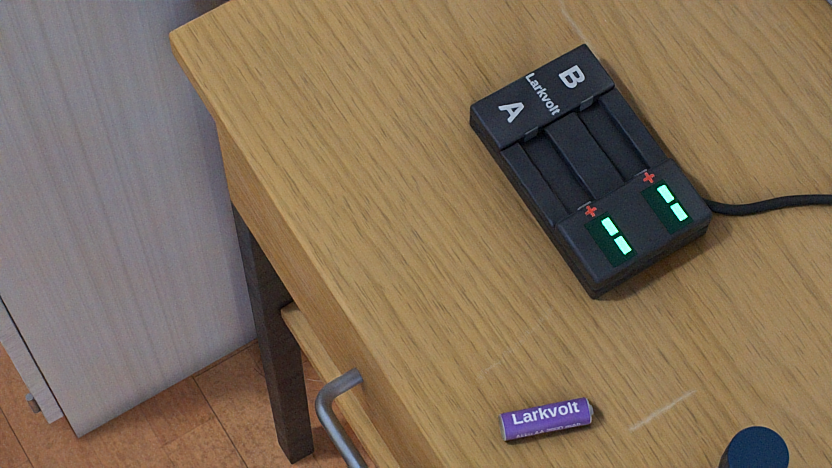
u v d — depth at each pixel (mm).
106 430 1880
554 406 988
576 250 1009
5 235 1413
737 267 1037
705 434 997
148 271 1626
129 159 1427
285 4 1098
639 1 1104
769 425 1000
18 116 1276
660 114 1074
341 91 1076
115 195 1465
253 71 1080
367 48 1088
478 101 1048
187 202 1553
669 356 1015
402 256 1036
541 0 1103
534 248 1039
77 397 1779
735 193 1055
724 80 1084
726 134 1070
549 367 1011
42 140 1324
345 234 1040
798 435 998
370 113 1071
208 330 1827
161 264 1629
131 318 1692
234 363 1912
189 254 1646
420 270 1032
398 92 1076
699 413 1002
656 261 1032
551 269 1034
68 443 1873
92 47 1256
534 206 1035
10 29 1178
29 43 1205
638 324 1022
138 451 1872
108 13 1232
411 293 1027
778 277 1035
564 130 1045
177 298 1714
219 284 1744
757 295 1030
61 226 1456
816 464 992
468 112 1072
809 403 1006
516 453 991
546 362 1012
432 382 1006
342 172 1055
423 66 1083
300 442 1819
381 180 1054
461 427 997
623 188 1024
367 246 1037
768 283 1033
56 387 1728
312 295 1106
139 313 1693
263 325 1501
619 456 992
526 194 1035
